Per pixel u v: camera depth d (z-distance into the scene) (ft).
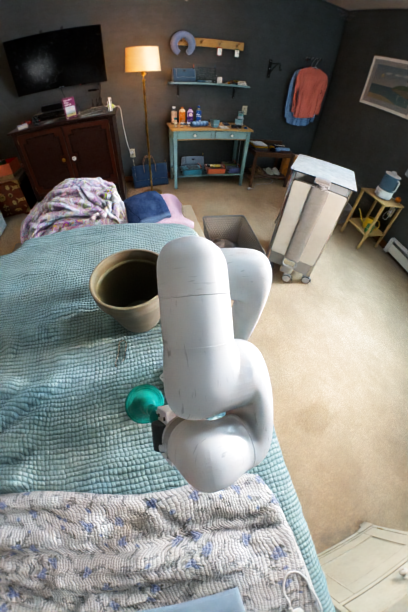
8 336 2.335
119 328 2.576
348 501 2.995
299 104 7.712
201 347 0.702
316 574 1.193
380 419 3.884
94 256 3.324
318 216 4.328
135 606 1.004
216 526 1.405
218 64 6.588
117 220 4.169
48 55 4.816
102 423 1.933
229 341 0.757
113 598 1.012
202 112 7.988
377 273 6.669
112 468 1.675
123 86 6.558
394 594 1.073
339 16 5.221
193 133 7.552
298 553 1.264
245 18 5.331
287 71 7.053
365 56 5.483
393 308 5.765
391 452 3.457
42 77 5.305
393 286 6.344
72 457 1.715
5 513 1.265
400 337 5.149
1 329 2.411
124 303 2.692
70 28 4.374
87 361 2.308
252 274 1.029
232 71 6.866
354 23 5.113
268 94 7.769
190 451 0.721
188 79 6.517
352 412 4.004
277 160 10.123
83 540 1.238
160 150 8.895
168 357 0.747
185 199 8.689
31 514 1.314
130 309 1.909
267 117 8.582
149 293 2.730
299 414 4.008
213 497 1.489
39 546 1.133
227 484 0.692
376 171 7.051
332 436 3.732
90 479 1.609
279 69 6.412
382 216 7.352
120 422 1.955
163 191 9.076
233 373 0.738
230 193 9.217
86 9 4.221
